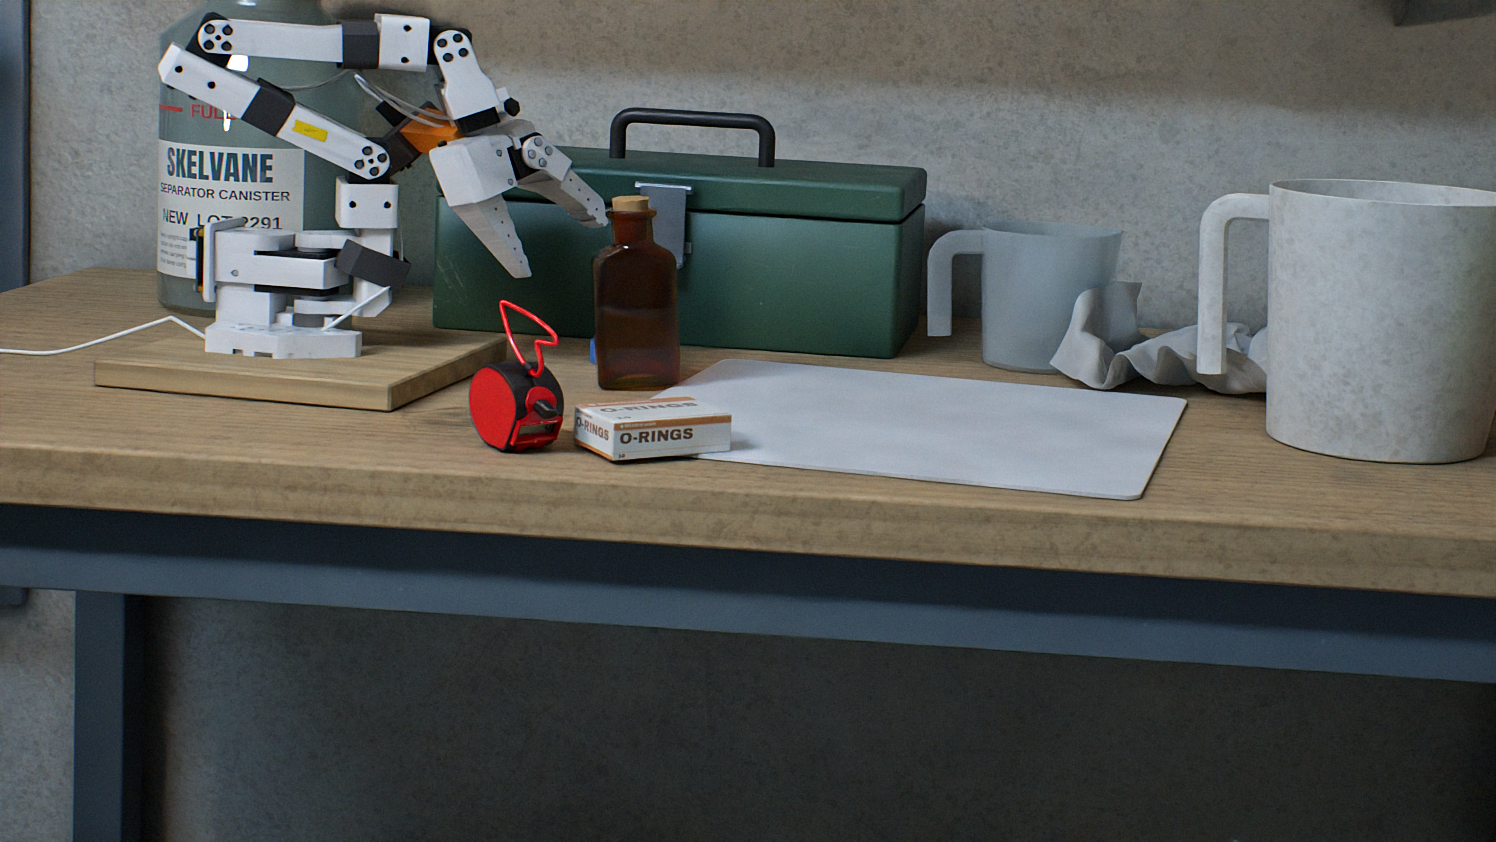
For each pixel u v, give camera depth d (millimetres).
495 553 1136
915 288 1601
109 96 1723
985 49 1679
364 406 1237
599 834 1782
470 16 1698
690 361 1449
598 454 1158
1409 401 1227
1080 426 1284
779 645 1752
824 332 1496
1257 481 1174
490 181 1330
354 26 1295
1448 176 1671
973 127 1687
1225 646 1120
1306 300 1244
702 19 1688
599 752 1772
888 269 1485
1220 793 1747
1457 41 1657
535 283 1514
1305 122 1672
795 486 1108
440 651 1769
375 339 1376
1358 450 1237
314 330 1316
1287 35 1664
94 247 1740
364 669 1774
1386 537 1082
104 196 1734
